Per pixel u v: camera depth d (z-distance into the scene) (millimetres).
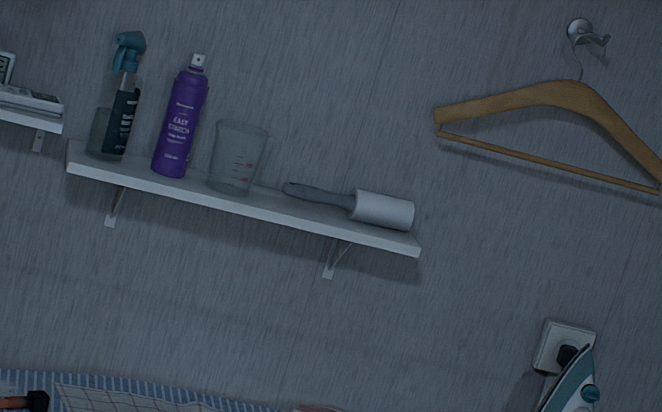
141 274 2755
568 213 2845
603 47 2769
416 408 2906
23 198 2687
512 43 2742
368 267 2816
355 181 2768
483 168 2797
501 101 2685
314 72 2703
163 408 2617
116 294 2758
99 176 2542
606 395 2957
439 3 2703
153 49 2650
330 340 2843
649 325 2931
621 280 2897
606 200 2849
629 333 2929
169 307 2780
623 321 2921
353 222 2689
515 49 2746
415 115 2751
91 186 2699
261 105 2705
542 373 2925
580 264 2876
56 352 2771
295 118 2720
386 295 2835
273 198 2685
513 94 2686
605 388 2953
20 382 2550
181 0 2635
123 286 2756
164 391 2690
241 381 2839
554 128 2797
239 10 2654
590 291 2894
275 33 2674
